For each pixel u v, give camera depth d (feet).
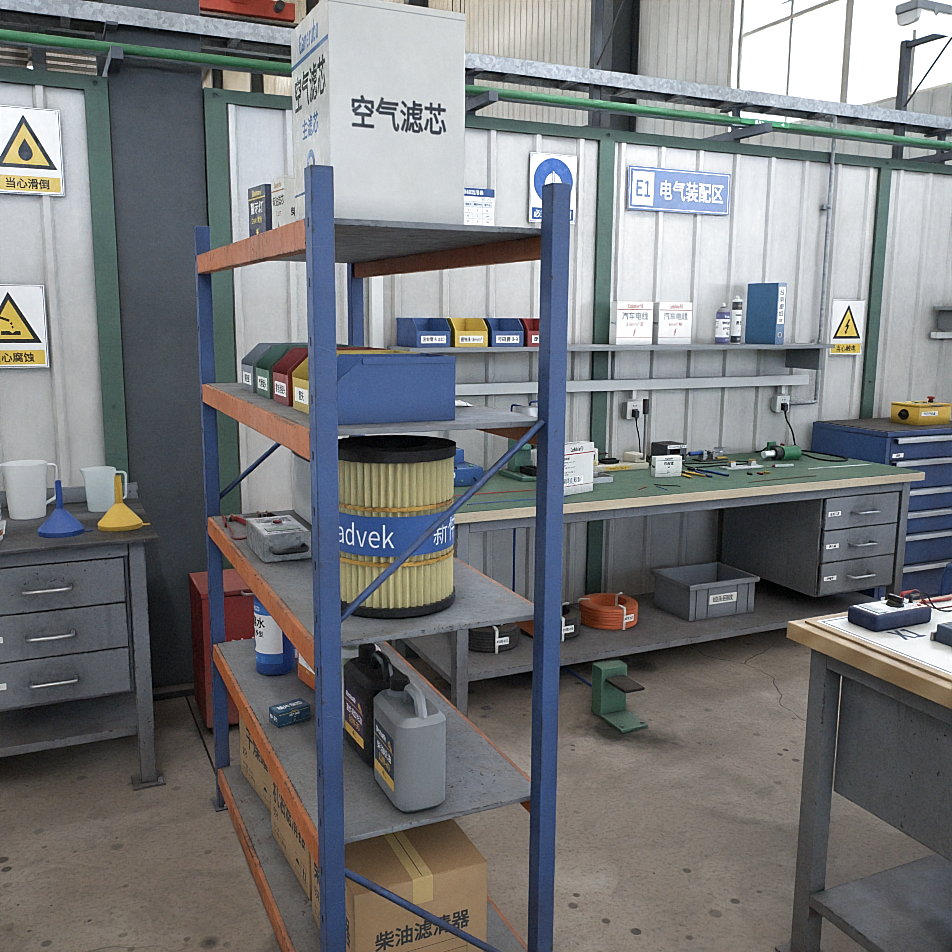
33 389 11.437
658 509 12.434
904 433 15.295
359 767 6.894
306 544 7.599
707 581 15.063
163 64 11.487
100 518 10.607
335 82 5.359
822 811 7.275
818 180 16.016
